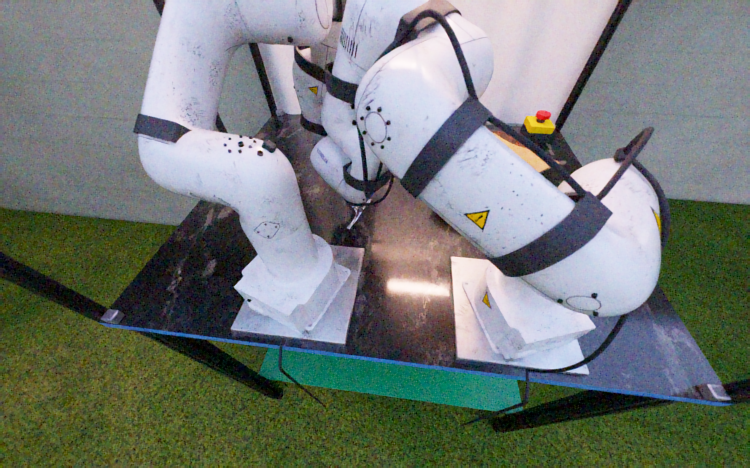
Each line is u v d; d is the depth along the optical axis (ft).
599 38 2.230
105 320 1.420
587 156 5.854
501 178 0.550
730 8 3.855
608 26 2.136
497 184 0.555
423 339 1.392
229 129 3.806
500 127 0.550
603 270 0.556
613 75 4.655
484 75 0.771
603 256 0.547
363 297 1.553
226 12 0.925
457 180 0.586
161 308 1.512
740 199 6.177
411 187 0.677
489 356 1.296
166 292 1.579
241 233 1.883
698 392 1.229
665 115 5.033
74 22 2.993
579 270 0.571
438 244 1.811
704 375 1.276
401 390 3.122
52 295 1.211
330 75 0.986
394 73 0.574
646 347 1.362
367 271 1.670
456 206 0.629
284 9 0.871
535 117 2.647
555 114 2.755
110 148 4.377
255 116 3.597
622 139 5.476
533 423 2.533
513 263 0.636
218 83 1.072
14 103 3.938
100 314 1.419
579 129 5.433
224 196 0.879
